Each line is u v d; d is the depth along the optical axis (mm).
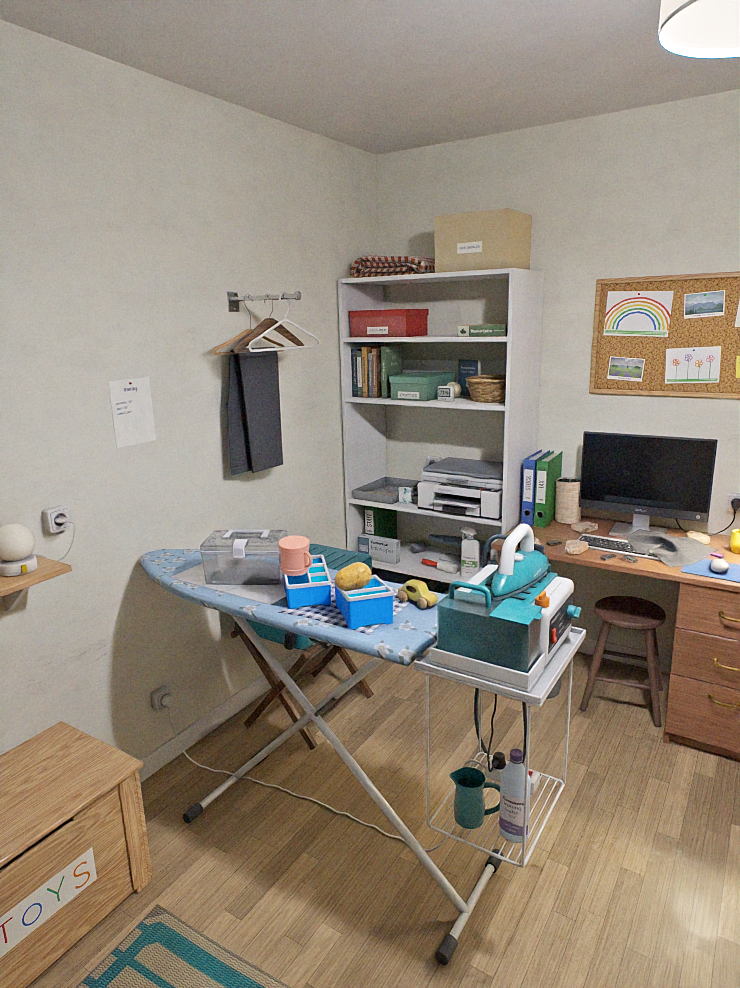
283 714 2939
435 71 2246
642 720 2835
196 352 2518
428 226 3320
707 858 2124
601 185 2856
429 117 2763
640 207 2796
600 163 2838
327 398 3272
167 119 2285
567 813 2323
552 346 3128
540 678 1567
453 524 3624
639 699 2987
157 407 2393
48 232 1977
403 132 2978
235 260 2633
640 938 1862
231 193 2573
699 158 2645
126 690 2430
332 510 3428
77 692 2254
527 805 1652
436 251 2934
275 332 2886
